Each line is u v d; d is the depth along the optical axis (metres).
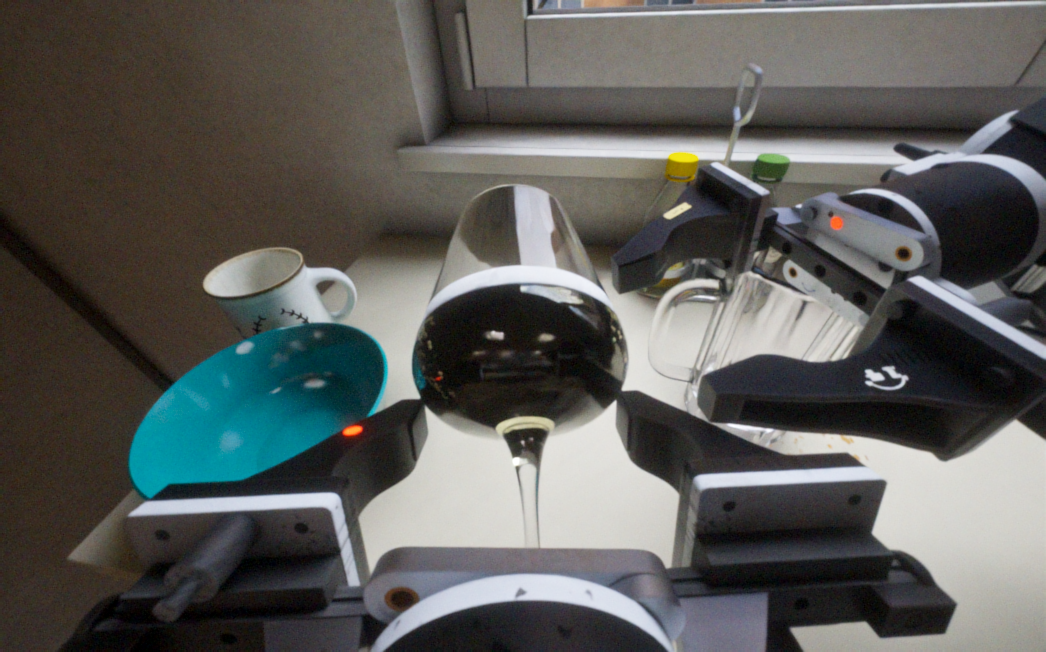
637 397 0.151
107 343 0.856
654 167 0.426
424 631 0.054
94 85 0.496
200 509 0.080
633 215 0.492
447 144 0.475
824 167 0.398
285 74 0.448
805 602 0.083
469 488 0.276
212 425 0.285
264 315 0.312
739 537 0.086
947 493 0.264
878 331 0.133
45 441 0.772
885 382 0.112
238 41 0.433
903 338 0.119
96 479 0.859
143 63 0.467
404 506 0.268
